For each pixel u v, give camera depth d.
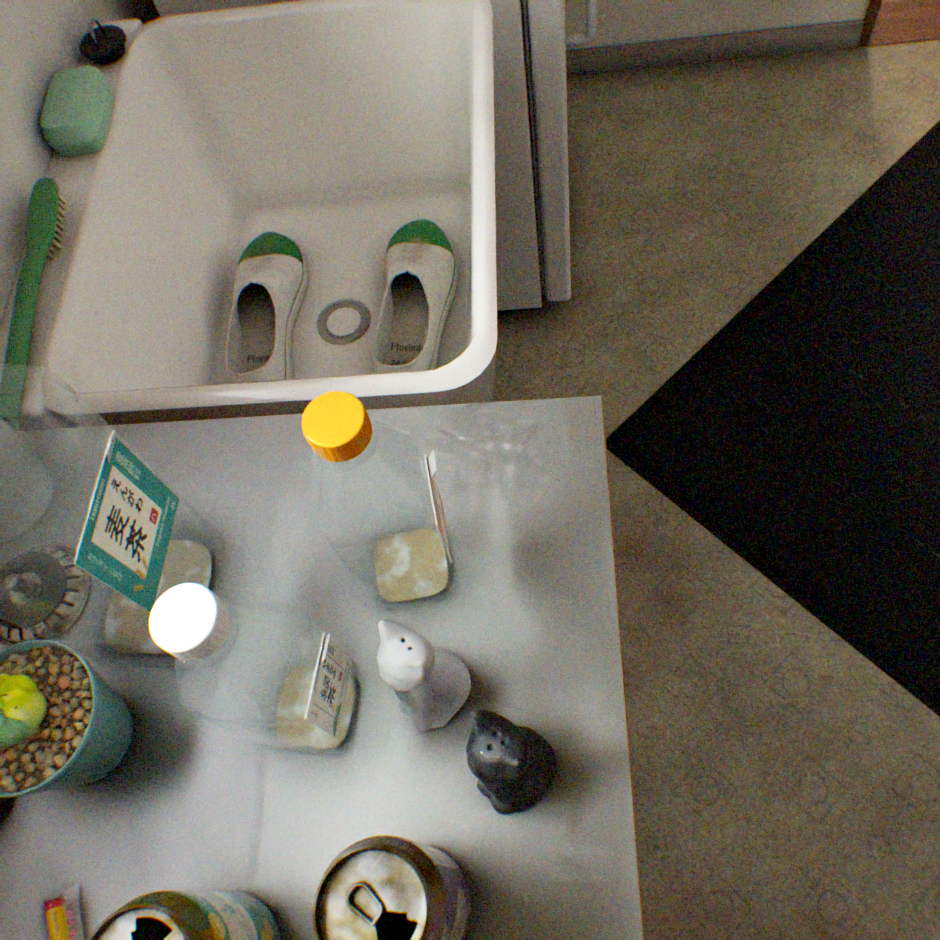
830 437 1.456
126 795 0.544
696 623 1.349
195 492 0.635
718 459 1.463
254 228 1.133
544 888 0.492
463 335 1.017
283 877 0.511
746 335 1.563
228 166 1.102
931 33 1.838
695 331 1.585
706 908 1.176
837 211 1.666
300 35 0.957
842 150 1.731
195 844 0.526
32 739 0.495
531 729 0.502
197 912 0.410
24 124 0.831
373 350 0.945
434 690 0.495
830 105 1.787
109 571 0.454
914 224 1.626
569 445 0.615
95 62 0.931
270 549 0.607
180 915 0.402
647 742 1.280
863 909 1.154
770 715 1.276
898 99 1.772
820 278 1.598
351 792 0.528
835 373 1.508
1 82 0.799
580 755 0.521
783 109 1.798
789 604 1.344
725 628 1.340
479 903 0.493
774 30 1.817
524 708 0.538
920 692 1.263
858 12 1.784
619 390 1.550
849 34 1.822
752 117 1.799
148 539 0.494
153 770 0.549
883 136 1.734
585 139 1.829
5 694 0.475
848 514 1.392
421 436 0.633
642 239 1.693
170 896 0.414
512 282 1.538
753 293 1.606
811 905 1.163
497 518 0.597
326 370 1.019
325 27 0.948
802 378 1.511
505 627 0.562
